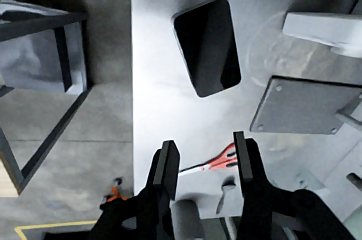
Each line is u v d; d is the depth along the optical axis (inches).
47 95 43.90
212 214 22.60
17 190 19.13
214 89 10.85
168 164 4.50
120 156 59.10
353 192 18.82
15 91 42.20
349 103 14.55
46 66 31.31
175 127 13.79
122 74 43.88
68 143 52.97
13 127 47.34
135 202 4.02
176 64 11.02
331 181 21.05
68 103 45.91
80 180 62.65
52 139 25.95
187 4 9.29
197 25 8.68
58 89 33.91
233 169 17.92
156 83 11.52
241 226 2.81
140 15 9.24
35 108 45.30
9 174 17.72
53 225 75.39
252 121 14.47
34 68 31.20
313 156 18.82
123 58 41.77
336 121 15.55
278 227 29.50
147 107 12.42
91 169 60.44
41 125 48.26
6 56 29.53
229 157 16.11
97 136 53.16
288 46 11.45
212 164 16.25
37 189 61.90
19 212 67.34
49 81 32.83
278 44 11.27
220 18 8.66
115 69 42.92
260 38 10.88
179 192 18.75
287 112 14.07
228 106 13.43
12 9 29.22
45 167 56.84
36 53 29.94
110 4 35.52
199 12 8.37
